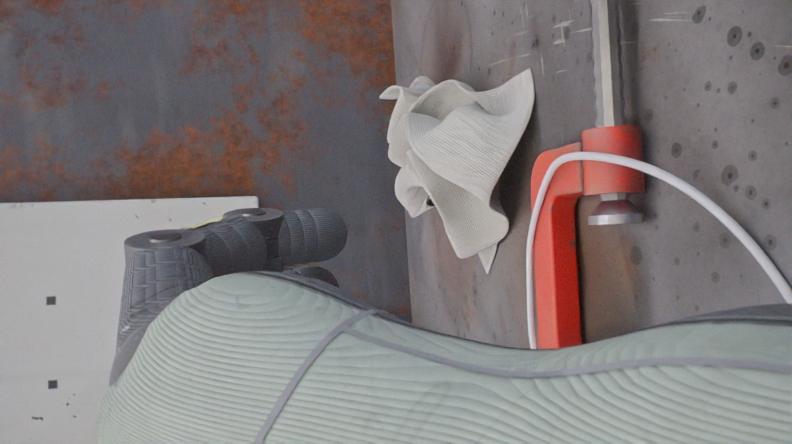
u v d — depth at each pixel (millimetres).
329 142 703
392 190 717
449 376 61
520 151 424
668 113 286
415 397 60
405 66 661
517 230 433
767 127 236
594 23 303
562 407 53
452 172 419
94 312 604
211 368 69
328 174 699
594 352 58
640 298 310
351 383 63
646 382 50
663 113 289
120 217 618
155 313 90
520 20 417
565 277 354
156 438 70
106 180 639
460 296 538
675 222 285
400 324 72
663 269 293
